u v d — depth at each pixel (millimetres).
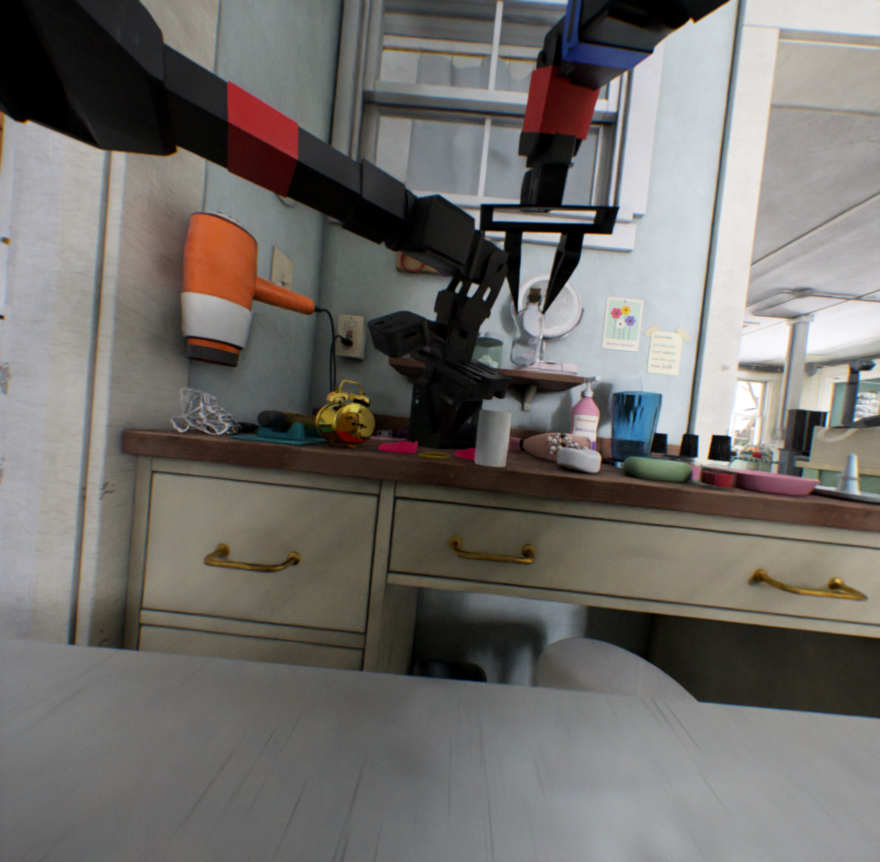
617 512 373
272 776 170
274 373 664
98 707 197
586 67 225
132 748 176
